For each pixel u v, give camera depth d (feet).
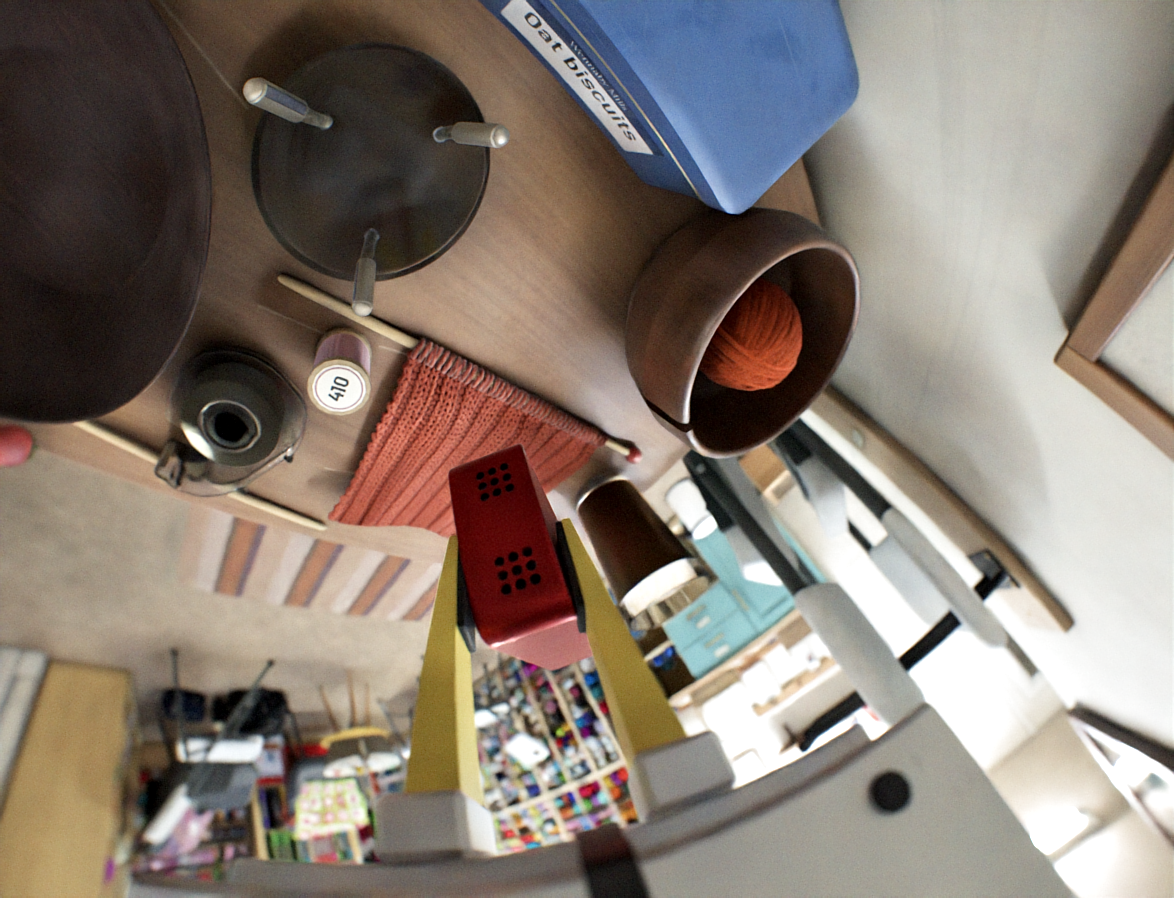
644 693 0.226
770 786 0.164
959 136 0.399
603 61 0.327
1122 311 0.285
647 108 0.373
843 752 0.174
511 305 0.694
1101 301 0.312
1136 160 0.181
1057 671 1.257
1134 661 0.609
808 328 0.883
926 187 0.554
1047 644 1.254
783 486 6.790
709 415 0.957
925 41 0.306
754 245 0.531
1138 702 0.631
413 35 0.322
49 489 1.587
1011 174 0.366
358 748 5.102
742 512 1.598
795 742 5.523
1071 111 0.214
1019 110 0.275
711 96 0.359
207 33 0.190
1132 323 0.284
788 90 0.381
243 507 0.645
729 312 0.692
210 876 3.416
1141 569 0.494
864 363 1.452
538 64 0.422
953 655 4.766
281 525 0.727
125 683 2.973
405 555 1.001
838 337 0.806
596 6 0.245
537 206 0.588
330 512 0.714
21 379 0.200
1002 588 1.340
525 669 8.353
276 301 0.469
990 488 1.124
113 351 0.293
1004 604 1.591
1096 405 0.472
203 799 3.229
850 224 0.868
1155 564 0.442
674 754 0.183
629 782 0.205
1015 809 2.485
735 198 0.476
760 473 6.743
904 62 0.366
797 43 0.331
